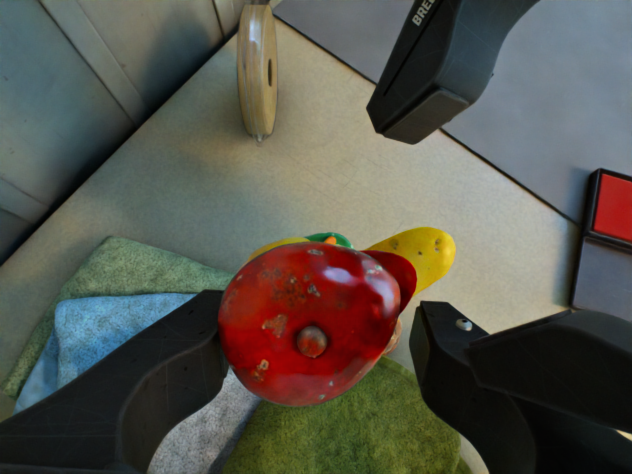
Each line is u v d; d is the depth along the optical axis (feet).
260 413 0.973
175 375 0.334
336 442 1.015
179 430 0.927
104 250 1.235
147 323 1.082
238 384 0.994
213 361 0.362
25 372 1.111
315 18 1.595
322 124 1.482
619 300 1.276
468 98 0.355
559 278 1.321
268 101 1.283
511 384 0.278
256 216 1.390
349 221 1.382
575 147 1.433
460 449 1.140
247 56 1.106
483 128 1.457
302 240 0.445
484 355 0.293
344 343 0.329
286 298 0.325
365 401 1.075
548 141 1.440
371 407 1.082
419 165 1.434
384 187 1.413
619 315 1.264
